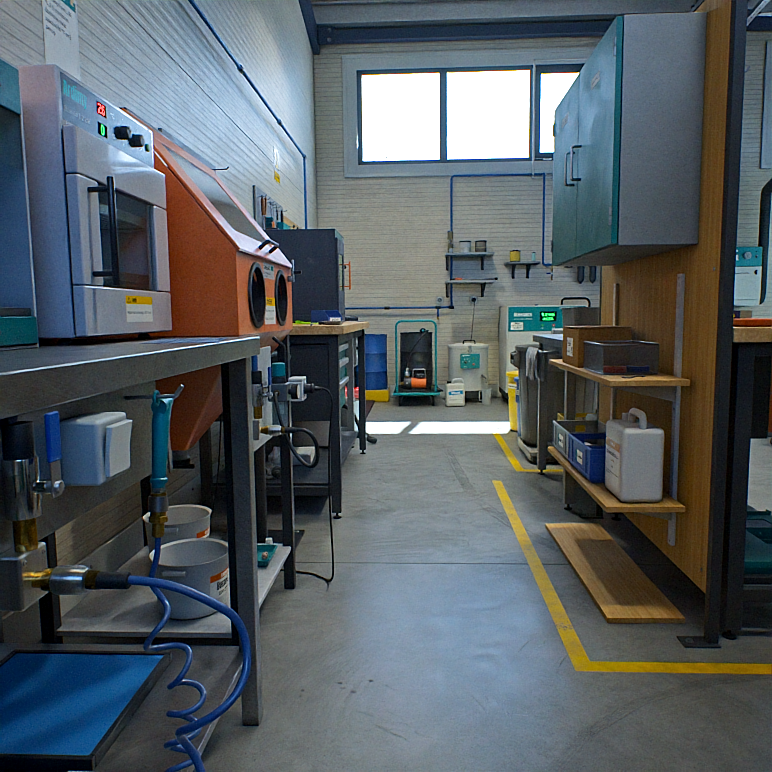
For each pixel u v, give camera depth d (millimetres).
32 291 1005
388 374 7442
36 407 604
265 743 1444
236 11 4092
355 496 3401
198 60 3373
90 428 693
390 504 3251
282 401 1743
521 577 2334
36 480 601
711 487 1814
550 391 4070
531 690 1635
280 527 2917
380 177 7208
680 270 2019
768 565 1911
